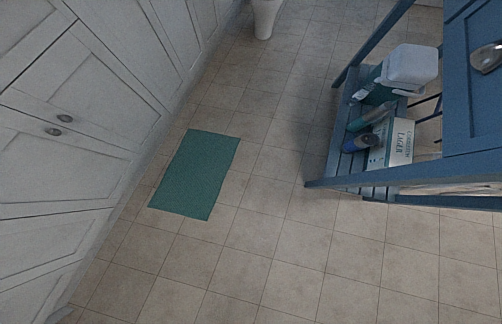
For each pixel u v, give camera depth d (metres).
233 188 1.005
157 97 0.843
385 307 0.801
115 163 0.750
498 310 0.788
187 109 1.198
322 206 0.959
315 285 0.836
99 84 0.565
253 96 1.222
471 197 0.506
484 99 0.282
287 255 0.882
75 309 0.826
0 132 0.391
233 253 0.891
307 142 1.093
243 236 0.917
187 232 0.930
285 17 1.497
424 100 1.028
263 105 1.194
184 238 0.920
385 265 0.858
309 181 0.940
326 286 0.834
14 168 0.440
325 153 1.065
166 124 1.088
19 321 0.598
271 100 1.207
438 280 0.832
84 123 0.559
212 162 1.055
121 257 0.896
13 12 0.352
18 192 0.466
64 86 0.478
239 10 1.518
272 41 1.402
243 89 1.245
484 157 0.250
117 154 0.734
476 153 0.260
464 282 0.827
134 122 0.769
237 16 1.515
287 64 1.315
